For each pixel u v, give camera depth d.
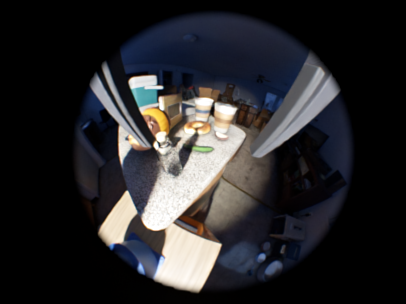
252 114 2.420
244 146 1.885
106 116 1.187
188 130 0.276
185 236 0.140
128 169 0.135
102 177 0.577
